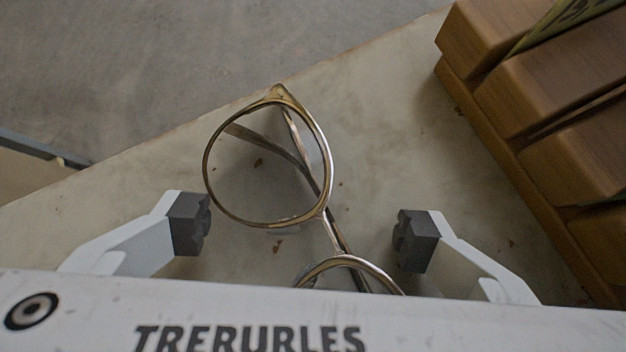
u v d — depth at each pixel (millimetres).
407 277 122
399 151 136
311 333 58
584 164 94
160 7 1123
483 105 122
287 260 126
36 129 1017
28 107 1042
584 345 61
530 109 102
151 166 141
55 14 1145
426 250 103
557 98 100
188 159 141
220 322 58
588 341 62
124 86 1041
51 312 57
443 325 62
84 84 1053
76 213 137
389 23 1044
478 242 124
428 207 129
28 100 1050
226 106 148
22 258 133
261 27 1072
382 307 65
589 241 104
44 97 1049
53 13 1147
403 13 1052
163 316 58
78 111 1026
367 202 131
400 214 115
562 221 113
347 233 128
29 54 1102
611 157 94
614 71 102
